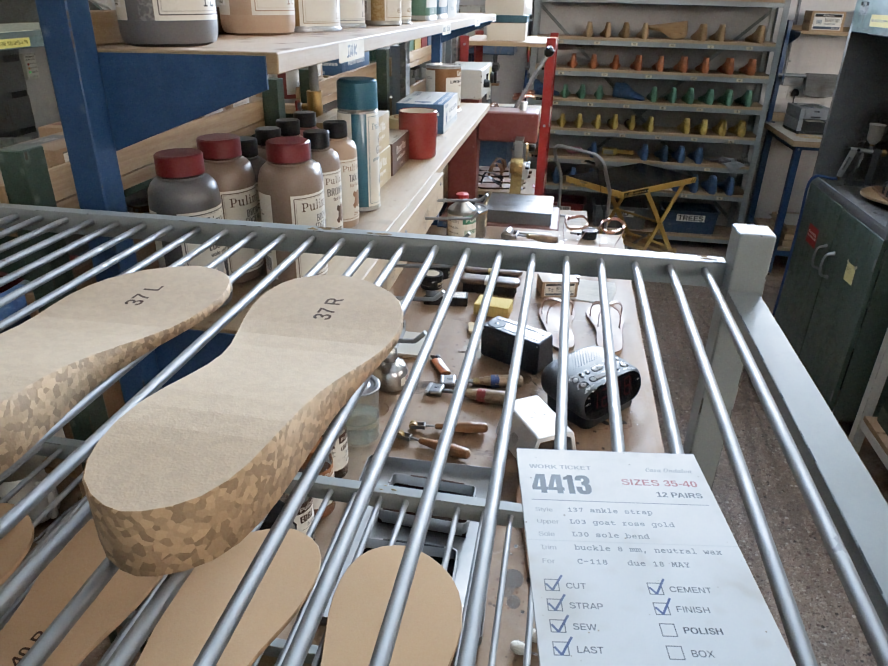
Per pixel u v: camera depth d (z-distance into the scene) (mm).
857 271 2593
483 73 2285
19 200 633
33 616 494
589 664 188
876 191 2766
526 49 4747
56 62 554
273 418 252
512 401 315
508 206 2524
